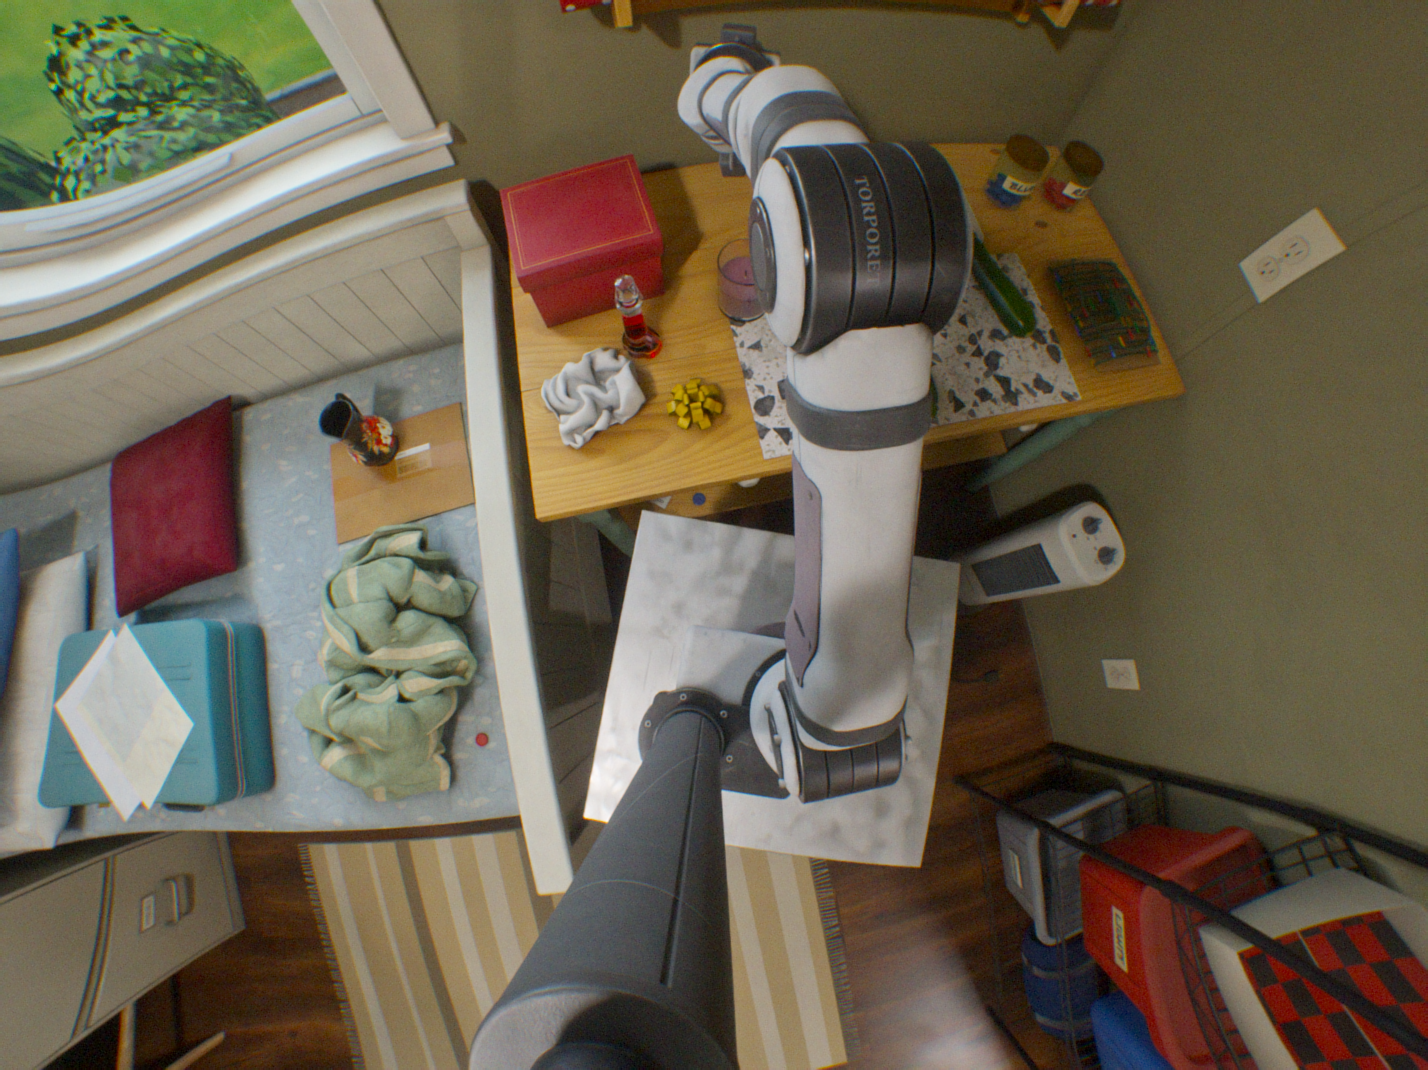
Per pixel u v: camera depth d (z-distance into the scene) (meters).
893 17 0.601
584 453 0.721
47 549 0.942
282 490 0.961
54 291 0.621
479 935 1.219
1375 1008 0.350
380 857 1.266
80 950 0.855
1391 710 0.471
